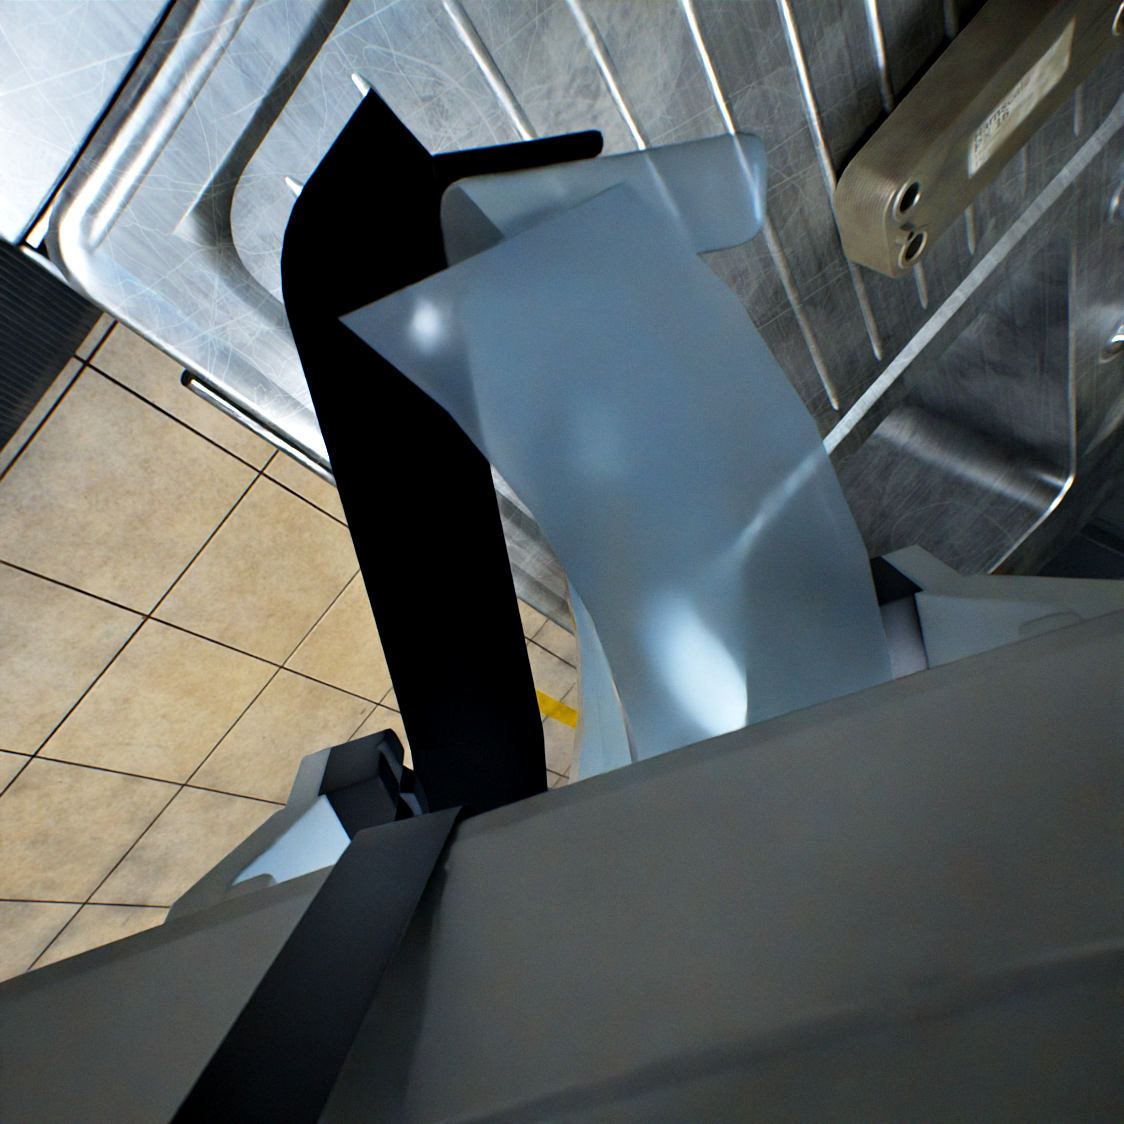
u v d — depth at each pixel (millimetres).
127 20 331
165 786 1818
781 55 515
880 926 69
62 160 341
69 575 1434
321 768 143
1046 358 977
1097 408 1069
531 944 80
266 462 1515
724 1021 67
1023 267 876
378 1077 74
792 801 84
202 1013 88
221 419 1425
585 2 429
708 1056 66
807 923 72
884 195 576
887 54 560
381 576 140
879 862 74
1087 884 67
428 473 135
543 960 78
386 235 122
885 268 618
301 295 124
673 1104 66
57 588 1436
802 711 96
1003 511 1216
